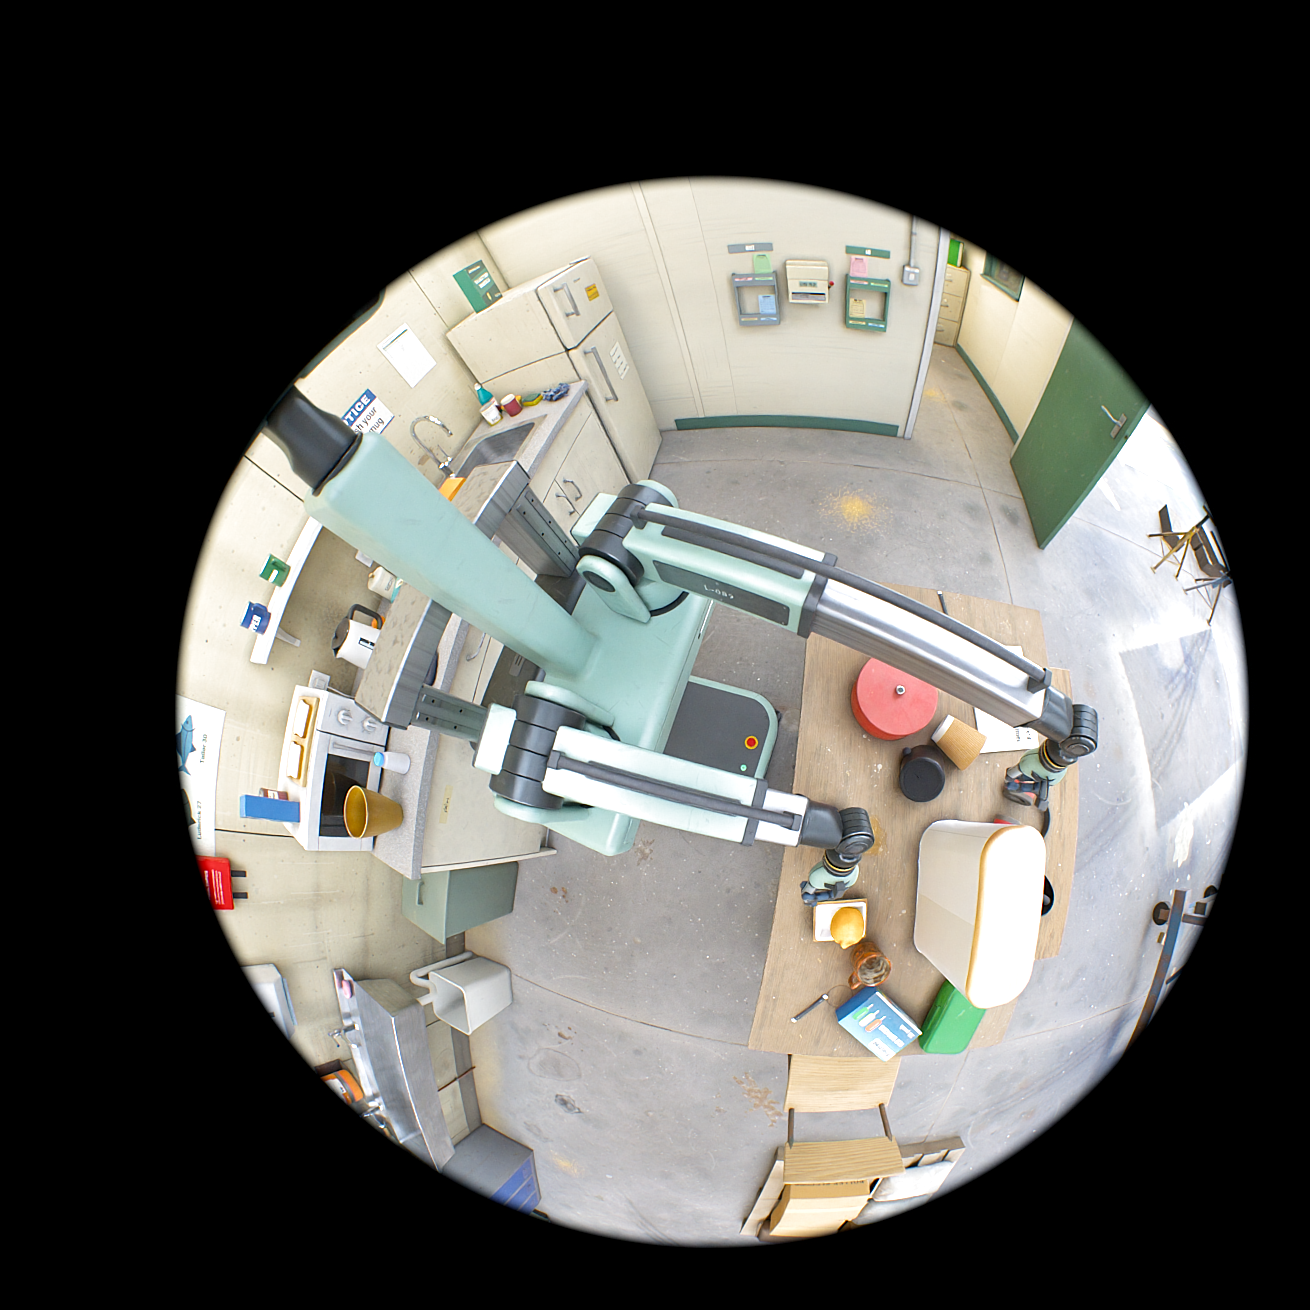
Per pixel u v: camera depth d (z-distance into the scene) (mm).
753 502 1976
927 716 773
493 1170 865
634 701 600
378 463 190
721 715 1441
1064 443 1123
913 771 752
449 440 1216
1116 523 1533
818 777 870
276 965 519
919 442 1925
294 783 659
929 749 792
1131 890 1068
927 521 1774
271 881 617
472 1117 1218
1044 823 720
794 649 1728
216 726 462
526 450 1154
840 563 1794
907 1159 834
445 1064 1214
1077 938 1107
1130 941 977
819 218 641
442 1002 1248
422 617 395
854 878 598
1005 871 470
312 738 671
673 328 1442
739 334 1456
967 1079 1026
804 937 783
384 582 1019
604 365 1327
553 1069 1387
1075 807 933
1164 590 1349
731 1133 1163
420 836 861
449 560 308
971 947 465
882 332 1243
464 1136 1060
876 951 683
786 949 783
